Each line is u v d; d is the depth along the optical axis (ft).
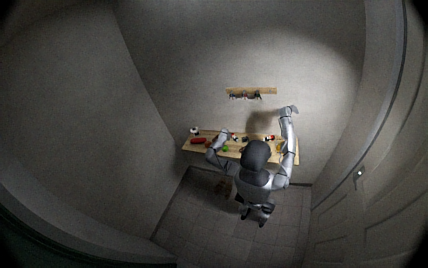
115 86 3.163
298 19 1.547
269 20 1.790
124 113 3.564
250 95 3.073
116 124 3.344
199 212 5.162
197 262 3.513
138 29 2.682
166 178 5.426
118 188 3.369
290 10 1.493
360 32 1.005
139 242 3.220
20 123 0.816
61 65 1.598
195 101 3.833
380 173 0.944
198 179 6.452
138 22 2.525
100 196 2.769
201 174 6.634
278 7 1.546
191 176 6.678
